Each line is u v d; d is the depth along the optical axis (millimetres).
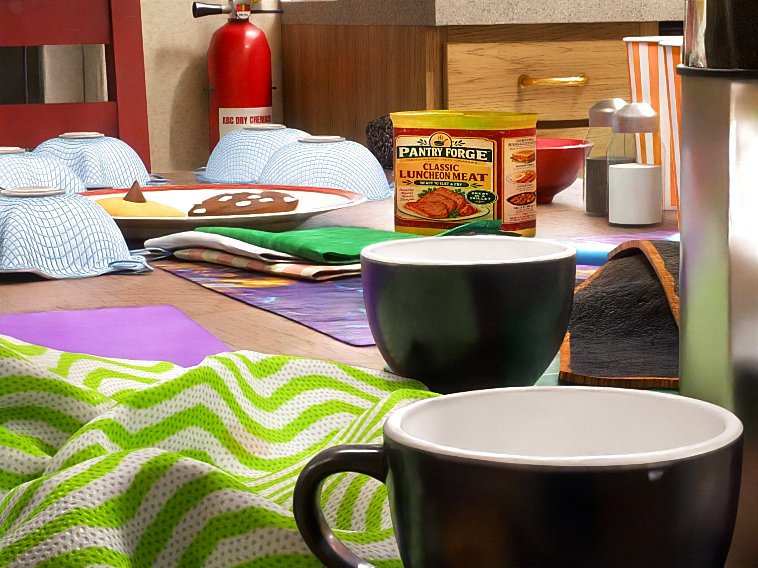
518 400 503
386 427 461
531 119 1302
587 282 949
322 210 1320
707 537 441
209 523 510
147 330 965
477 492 431
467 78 2862
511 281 734
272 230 1349
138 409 619
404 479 448
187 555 510
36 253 1153
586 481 424
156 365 814
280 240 1162
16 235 1145
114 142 1712
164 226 1307
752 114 500
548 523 427
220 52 3266
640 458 426
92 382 765
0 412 650
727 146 507
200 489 515
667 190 1482
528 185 1308
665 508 430
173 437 632
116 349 913
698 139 520
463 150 1299
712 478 438
